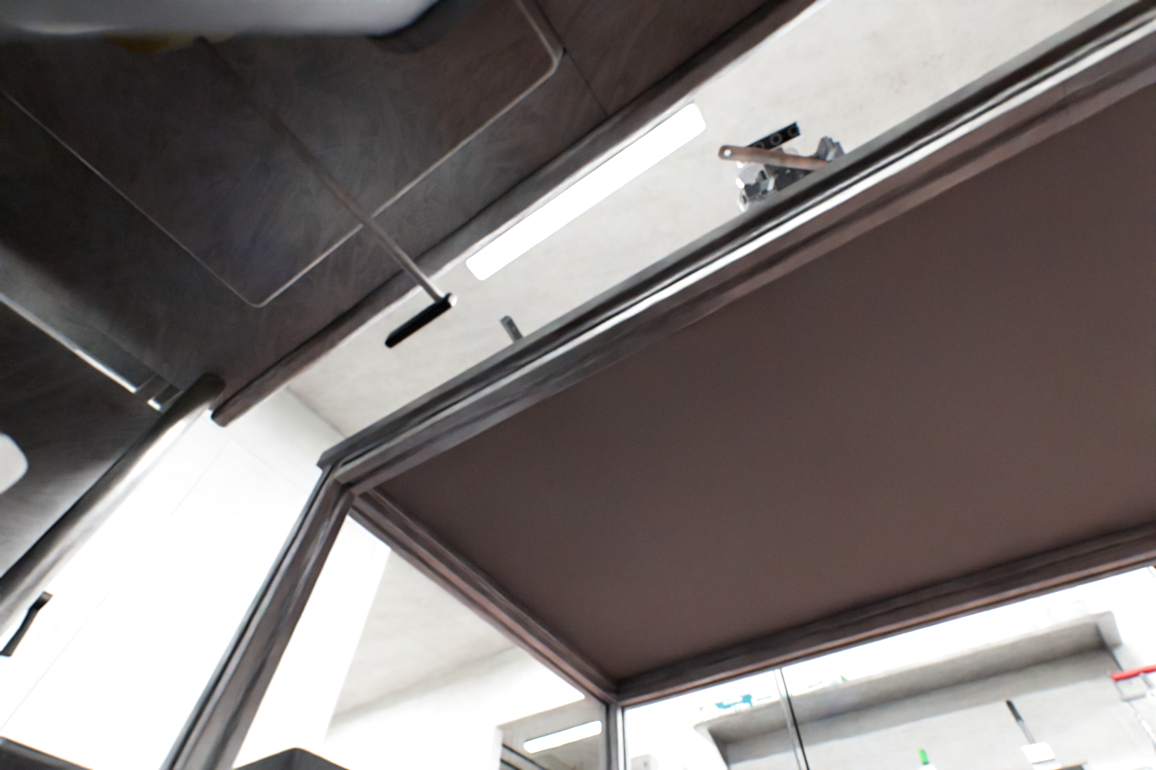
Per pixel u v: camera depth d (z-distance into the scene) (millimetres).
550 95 660
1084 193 589
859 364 718
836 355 711
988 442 789
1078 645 2631
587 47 631
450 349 3091
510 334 1583
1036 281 647
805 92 2325
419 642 4828
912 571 960
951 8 2151
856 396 747
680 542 926
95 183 731
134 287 817
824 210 561
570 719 5602
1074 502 855
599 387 747
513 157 701
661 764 3448
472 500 878
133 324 853
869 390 741
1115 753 2387
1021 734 2601
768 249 585
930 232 616
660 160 2494
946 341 696
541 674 4470
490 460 828
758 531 907
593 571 975
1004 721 2666
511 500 876
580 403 763
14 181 732
